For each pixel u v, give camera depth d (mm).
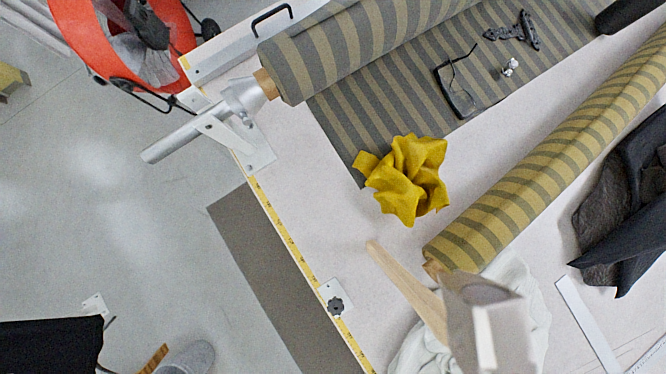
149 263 1267
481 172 418
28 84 1364
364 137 423
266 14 388
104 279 1255
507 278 364
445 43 444
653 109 435
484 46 444
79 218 1292
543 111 432
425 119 427
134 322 1231
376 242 373
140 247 1277
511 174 362
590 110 355
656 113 407
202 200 1308
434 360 350
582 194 415
